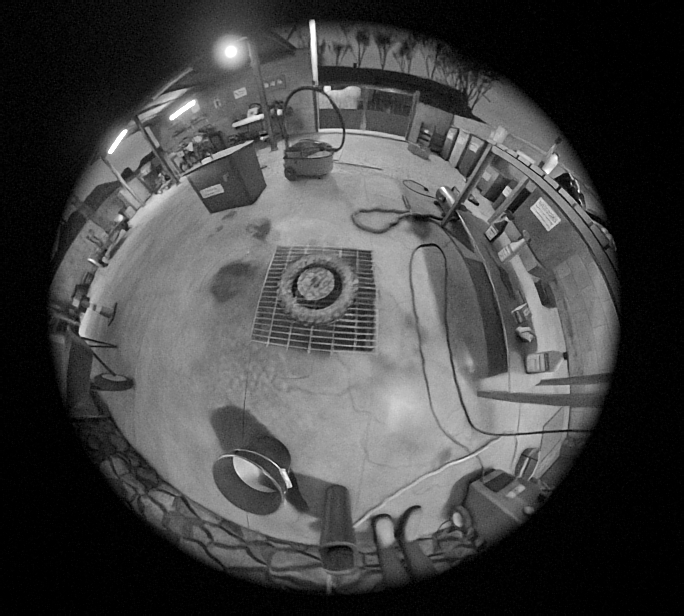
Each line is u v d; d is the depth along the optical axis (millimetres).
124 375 507
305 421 545
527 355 388
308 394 590
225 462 313
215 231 998
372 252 860
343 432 526
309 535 259
